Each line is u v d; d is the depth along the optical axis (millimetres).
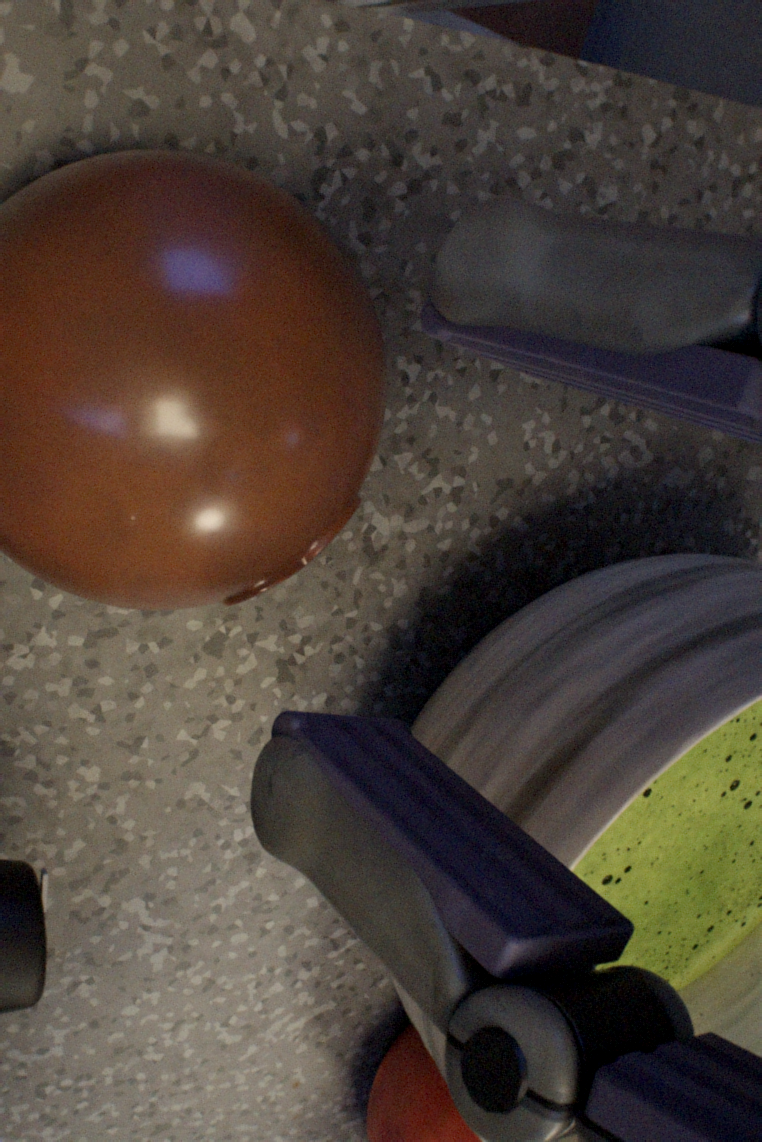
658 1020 76
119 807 200
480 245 86
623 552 226
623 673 160
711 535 235
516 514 210
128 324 109
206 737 202
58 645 181
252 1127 257
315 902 232
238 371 112
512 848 89
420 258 179
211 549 122
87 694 188
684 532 231
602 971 81
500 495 206
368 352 127
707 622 163
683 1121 61
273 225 118
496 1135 71
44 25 140
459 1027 75
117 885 208
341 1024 253
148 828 205
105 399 110
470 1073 73
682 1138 61
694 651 158
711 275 69
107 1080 230
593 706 158
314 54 157
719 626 161
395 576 204
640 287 73
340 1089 265
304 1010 246
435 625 213
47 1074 222
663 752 145
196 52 150
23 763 188
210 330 111
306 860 94
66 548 120
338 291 123
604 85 179
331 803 91
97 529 117
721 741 201
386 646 210
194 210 114
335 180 167
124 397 110
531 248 82
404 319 182
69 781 193
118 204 113
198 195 116
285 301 116
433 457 196
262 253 115
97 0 142
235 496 118
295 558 134
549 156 180
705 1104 62
